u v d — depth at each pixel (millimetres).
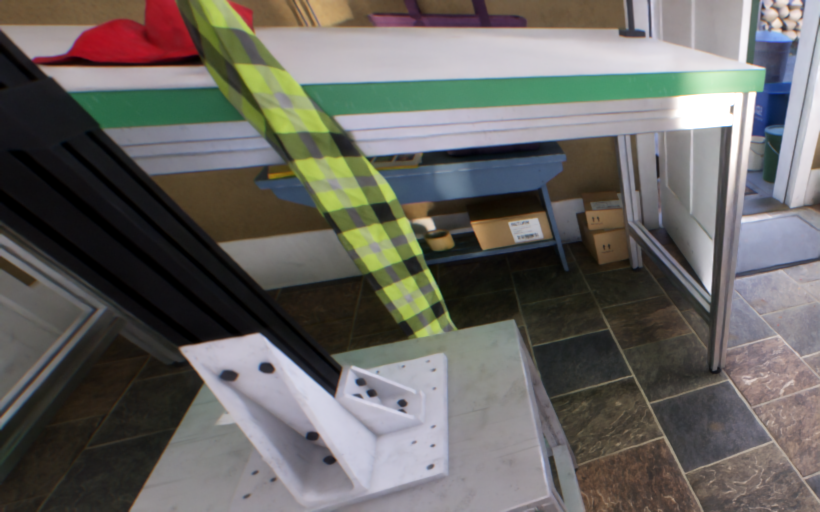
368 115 507
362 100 489
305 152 476
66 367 908
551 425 830
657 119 662
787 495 977
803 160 2069
